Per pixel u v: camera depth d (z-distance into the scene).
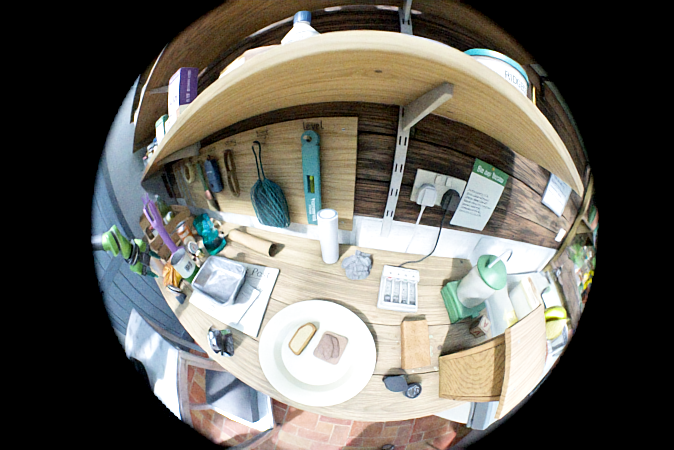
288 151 0.325
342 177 0.347
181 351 0.114
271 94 0.126
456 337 0.215
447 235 0.402
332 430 0.261
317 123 0.272
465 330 0.222
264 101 0.153
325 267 0.401
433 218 0.379
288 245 0.463
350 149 0.300
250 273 0.356
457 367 0.121
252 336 0.227
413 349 0.201
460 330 0.226
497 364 0.051
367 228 0.451
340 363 0.204
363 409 0.119
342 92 0.161
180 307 0.207
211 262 0.327
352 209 0.399
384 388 0.155
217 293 0.278
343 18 0.086
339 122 0.265
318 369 0.191
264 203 0.370
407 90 0.114
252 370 0.161
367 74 0.086
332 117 0.260
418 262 0.412
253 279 0.342
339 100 0.226
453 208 0.305
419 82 0.080
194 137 0.206
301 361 0.201
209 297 0.228
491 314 0.251
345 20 0.091
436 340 0.224
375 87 0.125
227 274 0.332
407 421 0.269
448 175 0.294
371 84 0.115
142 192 0.347
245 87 0.076
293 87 0.117
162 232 0.268
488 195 0.280
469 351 0.118
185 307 0.216
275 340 0.223
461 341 0.202
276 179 0.383
